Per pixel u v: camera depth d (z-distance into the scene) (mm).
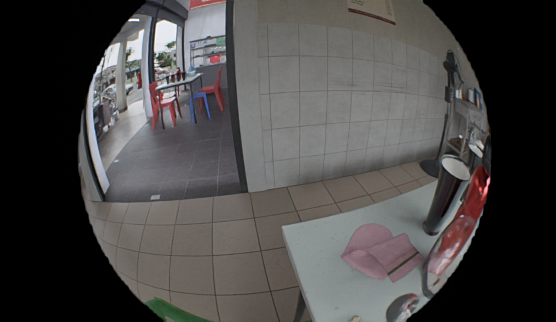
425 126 1824
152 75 3687
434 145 2006
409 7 1149
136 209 1377
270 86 1332
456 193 232
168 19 3850
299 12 1123
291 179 1704
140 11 1762
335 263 293
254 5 1032
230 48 1158
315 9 1127
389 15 1198
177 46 6114
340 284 254
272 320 715
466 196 163
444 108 1798
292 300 836
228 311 745
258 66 1245
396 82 1514
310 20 1165
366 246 314
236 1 988
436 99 1707
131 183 1713
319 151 1644
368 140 1710
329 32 1229
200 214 1419
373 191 1611
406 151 1898
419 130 1823
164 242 1127
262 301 829
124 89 5143
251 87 1297
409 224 344
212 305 765
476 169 150
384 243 300
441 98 1722
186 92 6339
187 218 1370
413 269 243
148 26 2881
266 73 1286
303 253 317
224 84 5308
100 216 1134
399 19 1227
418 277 221
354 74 1413
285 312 765
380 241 318
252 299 838
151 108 3896
